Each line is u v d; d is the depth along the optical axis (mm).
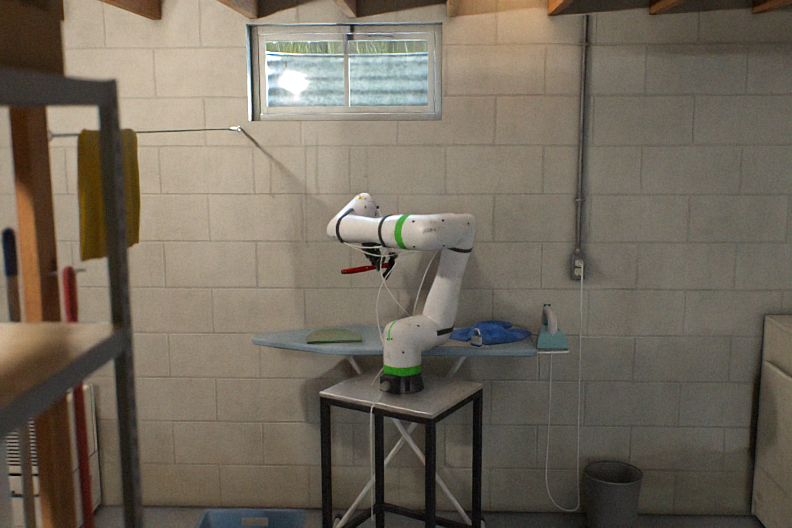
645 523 3689
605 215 3564
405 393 3006
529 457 3760
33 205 1686
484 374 3705
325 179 3592
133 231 2267
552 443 3744
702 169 3514
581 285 3484
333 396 3008
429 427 2815
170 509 3844
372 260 3455
